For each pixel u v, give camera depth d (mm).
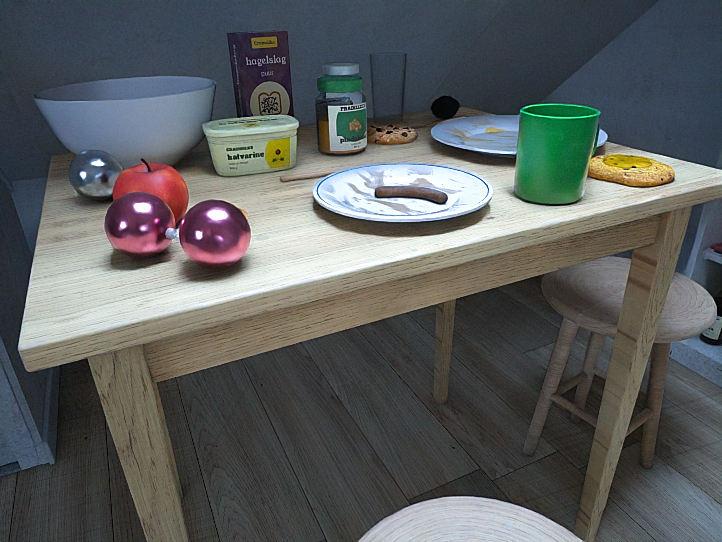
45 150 1428
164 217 464
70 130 661
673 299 982
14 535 1086
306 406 1411
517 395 1428
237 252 441
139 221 450
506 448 1261
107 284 443
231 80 1371
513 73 1826
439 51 1539
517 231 526
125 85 832
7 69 1097
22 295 1384
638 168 640
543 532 560
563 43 1721
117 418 457
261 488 1175
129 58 1175
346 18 1265
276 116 767
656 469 1193
